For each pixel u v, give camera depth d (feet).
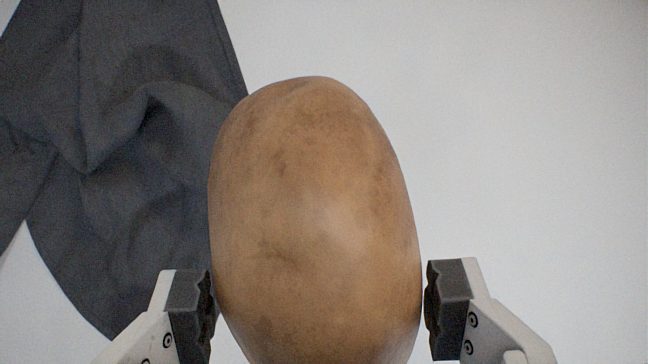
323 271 0.335
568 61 1.098
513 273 1.134
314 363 0.370
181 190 1.228
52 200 1.268
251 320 0.378
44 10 1.285
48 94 1.160
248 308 0.373
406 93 1.158
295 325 0.356
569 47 1.097
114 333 1.269
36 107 1.147
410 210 0.381
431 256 1.160
